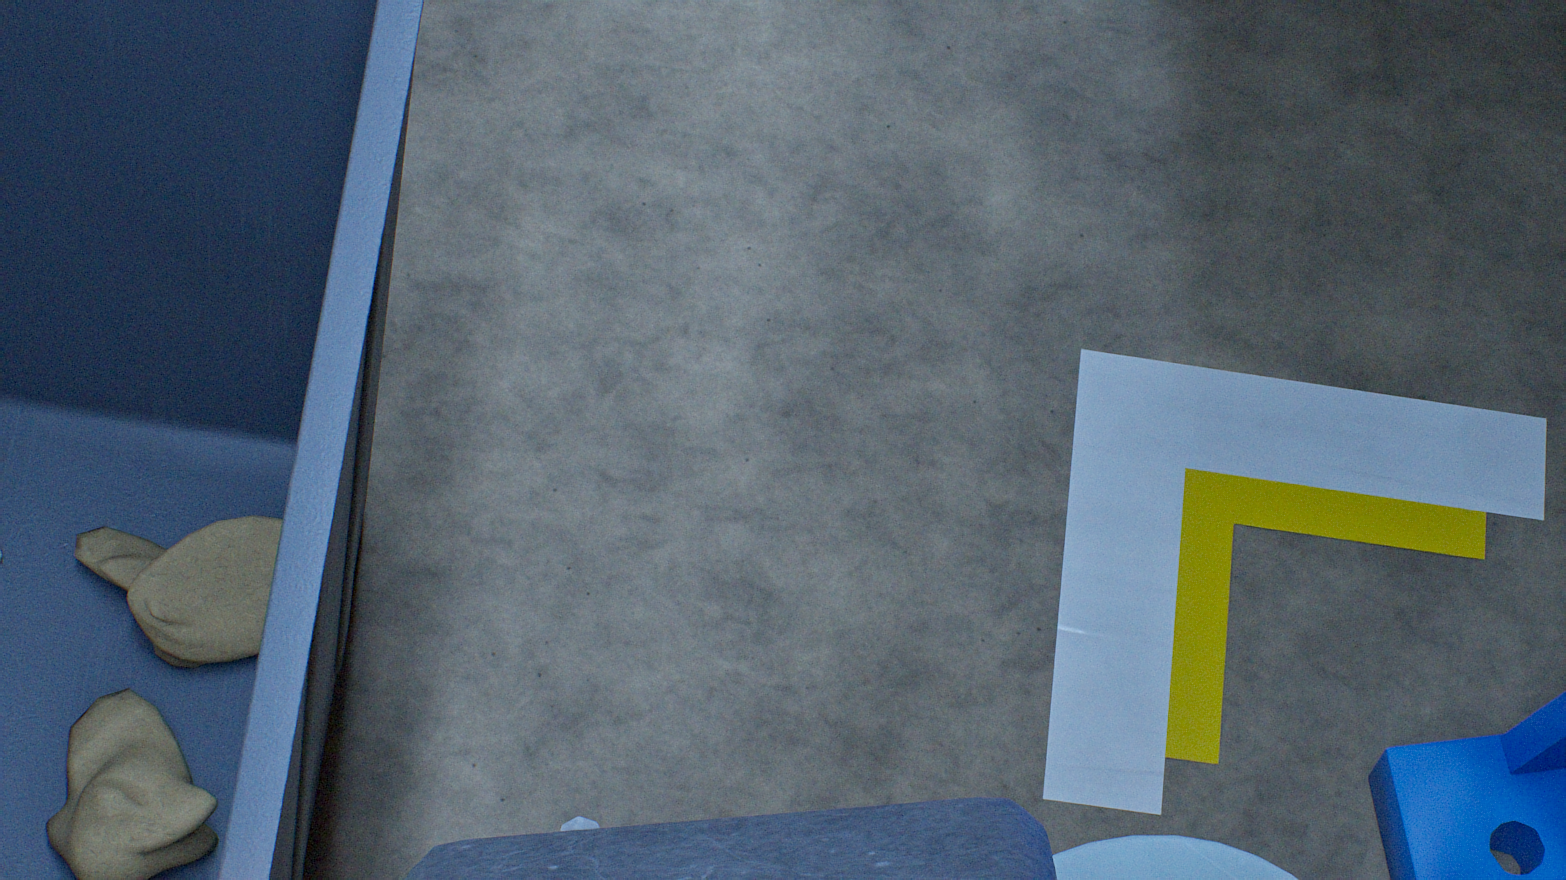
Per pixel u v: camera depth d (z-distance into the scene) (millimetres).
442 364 1664
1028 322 1718
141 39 1372
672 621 1631
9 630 1579
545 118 1723
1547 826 1617
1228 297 1740
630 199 1712
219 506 1616
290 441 1631
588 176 1714
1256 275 1747
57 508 1605
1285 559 1689
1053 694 1644
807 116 1744
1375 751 1658
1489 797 1618
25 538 1597
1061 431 1698
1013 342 1713
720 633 1633
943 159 1746
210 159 1440
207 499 1617
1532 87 1813
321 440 988
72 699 1571
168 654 1566
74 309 1549
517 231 1697
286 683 959
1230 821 1634
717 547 1649
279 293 1525
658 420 1669
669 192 1717
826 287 1709
